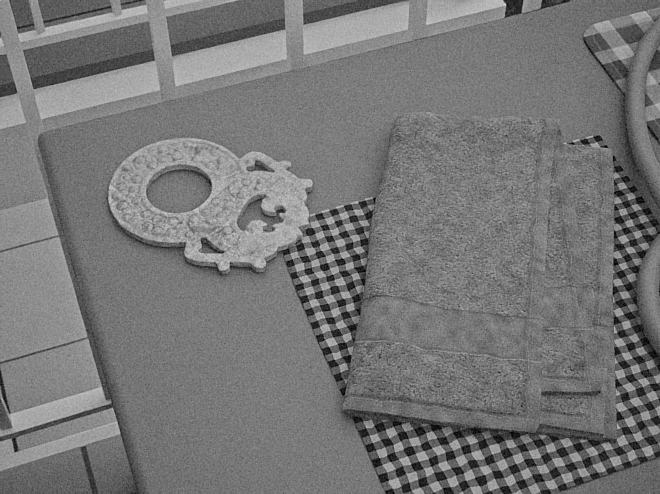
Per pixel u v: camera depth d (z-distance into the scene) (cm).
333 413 74.0
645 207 84.7
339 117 90.6
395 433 73.0
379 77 93.5
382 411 72.6
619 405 74.2
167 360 76.5
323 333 77.8
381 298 76.7
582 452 72.1
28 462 131.6
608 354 76.1
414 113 87.4
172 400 74.6
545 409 73.1
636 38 96.1
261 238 82.0
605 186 84.8
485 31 97.0
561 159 86.0
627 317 78.6
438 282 78.3
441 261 79.4
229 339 77.6
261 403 74.5
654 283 78.5
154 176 86.2
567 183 84.5
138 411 74.1
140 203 84.3
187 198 85.4
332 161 87.7
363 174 86.9
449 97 92.0
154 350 77.0
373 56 95.0
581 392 73.5
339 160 87.8
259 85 92.9
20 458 132.1
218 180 85.5
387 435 72.9
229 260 80.8
